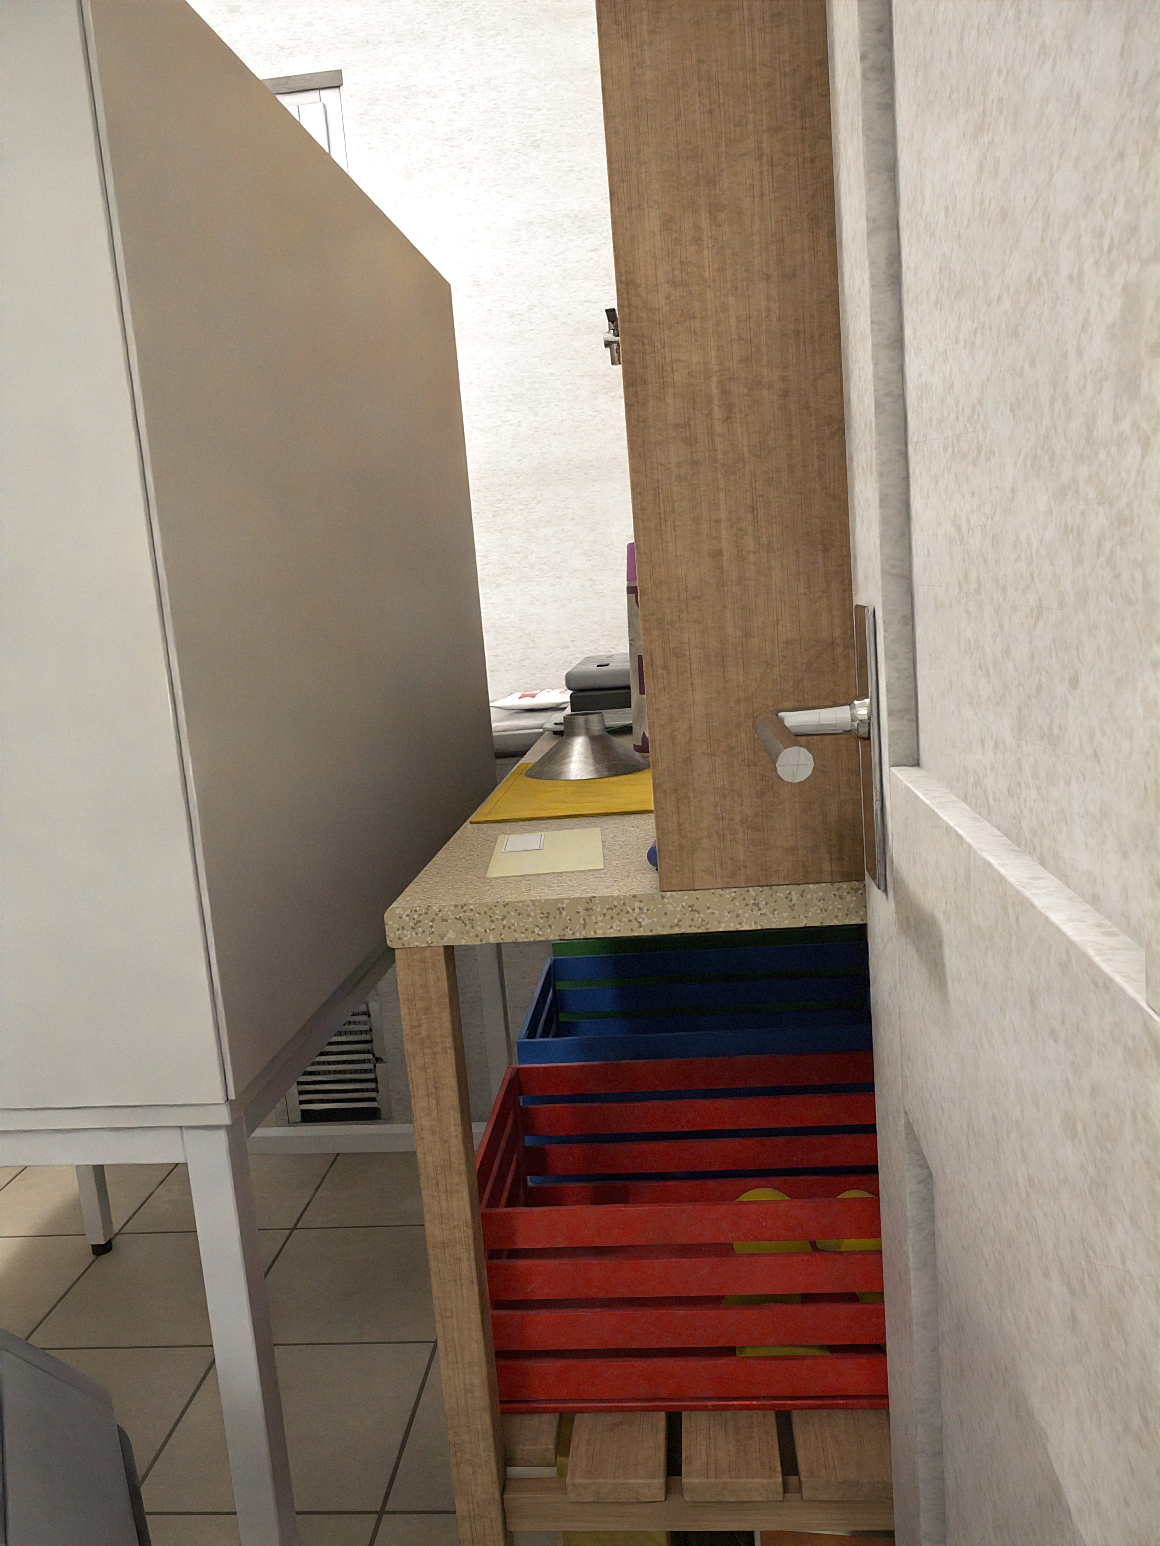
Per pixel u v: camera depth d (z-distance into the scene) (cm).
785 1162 116.6
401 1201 222.1
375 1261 202.6
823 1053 114.7
